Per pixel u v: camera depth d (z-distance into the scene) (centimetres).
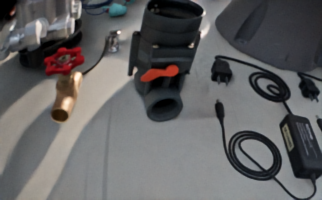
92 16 37.8
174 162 30.0
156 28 22.3
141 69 27.2
